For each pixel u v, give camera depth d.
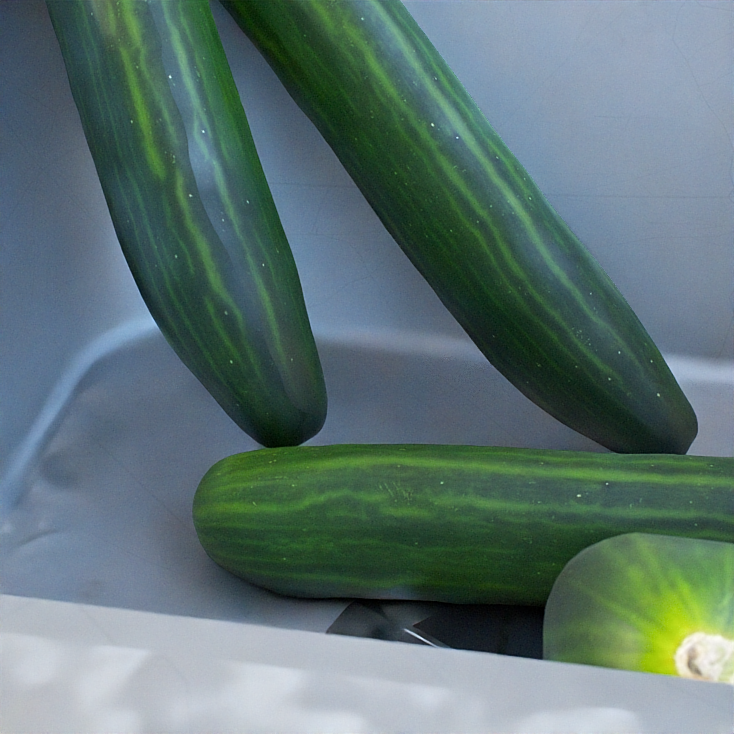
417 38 0.415
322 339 0.495
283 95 0.465
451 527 0.379
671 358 0.480
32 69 0.446
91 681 0.173
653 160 0.454
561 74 0.447
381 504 0.382
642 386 0.428
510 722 0.167
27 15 0.440
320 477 0.385
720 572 0.187
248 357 0.391
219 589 0.405
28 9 0.440
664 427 0.430
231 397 0.397
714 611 0.183
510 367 0.435
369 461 0.386
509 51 0.447
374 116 0.414
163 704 0.170
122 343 0.494
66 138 0.462
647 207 0.461
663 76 0.442
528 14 0.441
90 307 0.485
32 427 0.454
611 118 0.450
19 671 0.174
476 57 0.449
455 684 0.172
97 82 0.394
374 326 0.493
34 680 0.173
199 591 0.405
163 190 0.387
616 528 0.375
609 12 0.437
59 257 0.469
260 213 0.396
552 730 0.166
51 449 0.453
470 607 0.398
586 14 0.438
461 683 0.172
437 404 0.469
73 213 0.471
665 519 0.374
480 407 0.468
